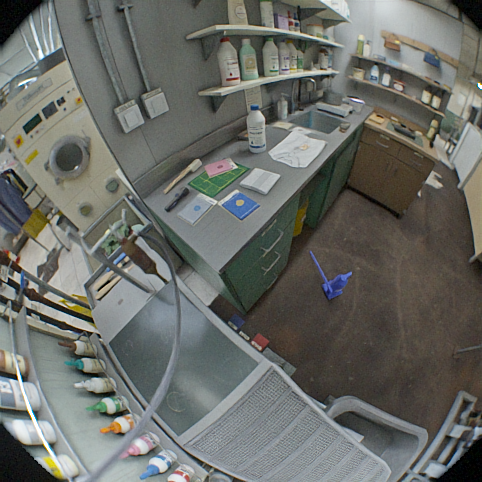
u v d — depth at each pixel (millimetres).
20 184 1135
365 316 1151
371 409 296
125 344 397
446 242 1351
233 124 945
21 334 144
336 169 1139
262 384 353
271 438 247
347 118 1158
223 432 277
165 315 449
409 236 1481
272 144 926
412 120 1161
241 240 591
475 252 1045
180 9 324
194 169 830
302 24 738
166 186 804
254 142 832
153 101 525
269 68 750
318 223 1693
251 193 711
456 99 1963
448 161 2337
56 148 1113
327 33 954
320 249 1534
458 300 966
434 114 917
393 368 859
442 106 787
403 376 792
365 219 1664
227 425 290
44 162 1081
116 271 362
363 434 314
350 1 560
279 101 1048
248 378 345
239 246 579
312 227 1653
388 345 977
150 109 544
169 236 989
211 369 363
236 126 971
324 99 1173
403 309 1105
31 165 949
